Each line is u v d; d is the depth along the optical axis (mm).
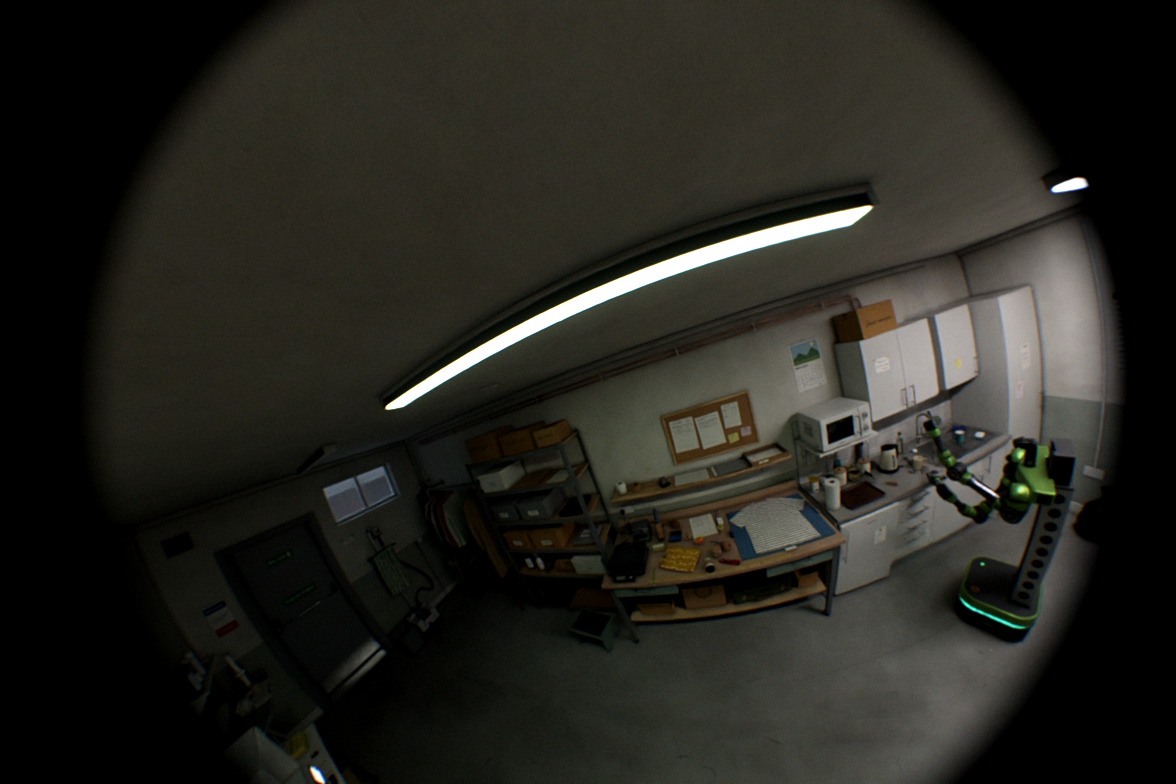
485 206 207
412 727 863
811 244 540
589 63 91
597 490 2308
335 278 187
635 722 924
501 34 59
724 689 971
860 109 105
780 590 1377
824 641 944
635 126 155
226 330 125
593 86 110
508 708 1129
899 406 1150
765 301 1511
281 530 1296
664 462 2092
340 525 1913
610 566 1626
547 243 319
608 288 451
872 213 351
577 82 104
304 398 402
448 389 1066
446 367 572
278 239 103
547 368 1585
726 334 1796
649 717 938
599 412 2196
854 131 137
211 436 248
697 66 96
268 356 212
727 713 806
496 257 307
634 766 638
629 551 1737
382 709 960
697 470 1987
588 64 91
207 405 178
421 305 338
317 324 232
